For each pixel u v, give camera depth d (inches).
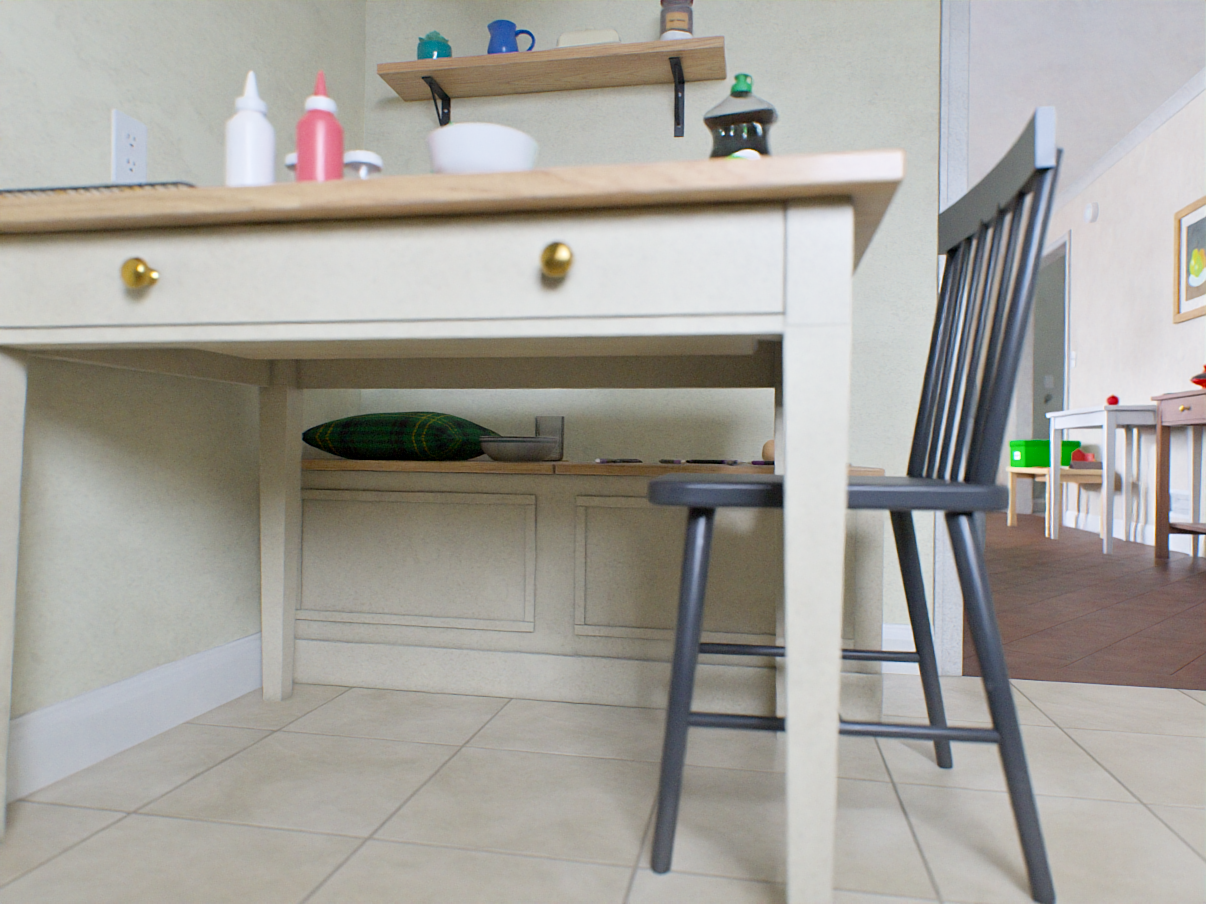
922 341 73.39
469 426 71.41
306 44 72.89
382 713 60.10
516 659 63.98
